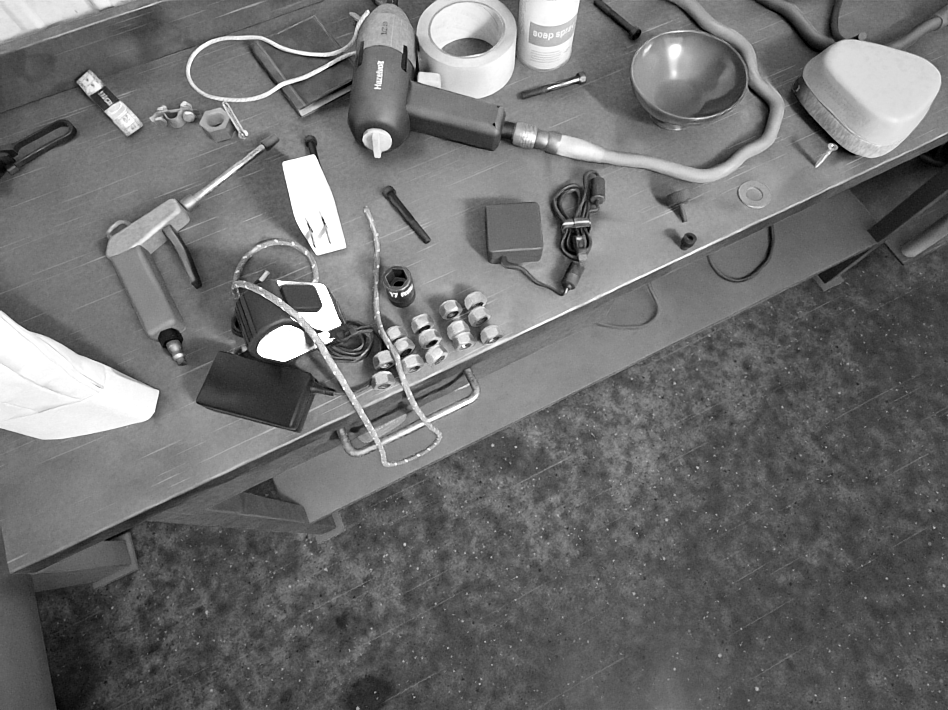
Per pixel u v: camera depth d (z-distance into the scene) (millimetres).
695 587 1255
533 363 1213
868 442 1361
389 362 511
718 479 1336
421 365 506
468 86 608
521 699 1186
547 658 1211
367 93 549
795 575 1261
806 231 1315
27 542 470
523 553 1285
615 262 553
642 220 569
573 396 1412
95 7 624
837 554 1275
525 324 531
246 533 1310
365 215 576
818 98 580
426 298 542
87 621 1251
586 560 1278
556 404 1406
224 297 546
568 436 1377
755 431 1375
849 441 1363
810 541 1285
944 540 1282
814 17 660
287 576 1276
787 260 1290
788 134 603
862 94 548
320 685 1200
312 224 502
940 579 1255
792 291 1504
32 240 571
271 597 1262
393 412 648
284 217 577
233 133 614
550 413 1398
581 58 645
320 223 504
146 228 546
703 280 1275
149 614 1254
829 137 601
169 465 490
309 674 1208
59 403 427
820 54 580
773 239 1299
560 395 1187
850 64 561
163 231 550
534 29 593
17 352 357
